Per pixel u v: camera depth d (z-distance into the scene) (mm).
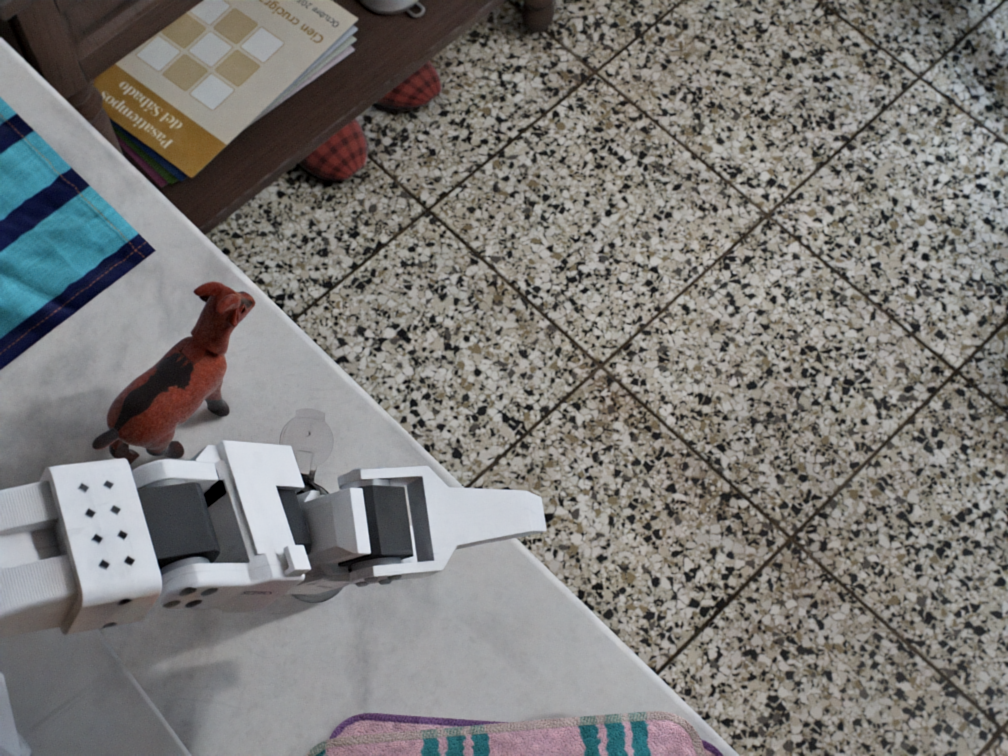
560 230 1936
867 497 1790
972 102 2027
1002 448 1818
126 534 535
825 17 2083
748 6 2089
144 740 714
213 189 1763
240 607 580
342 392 805
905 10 2090
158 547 543
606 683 741
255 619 752
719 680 1696
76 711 719
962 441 1821
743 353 1867
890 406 1839
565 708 736
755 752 1663
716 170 1978
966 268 1921
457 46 2054
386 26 1864
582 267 1914
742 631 1719
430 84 1988
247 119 1786
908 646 1716
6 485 780
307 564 573
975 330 1884
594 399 1838
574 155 1984
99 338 816
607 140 1994
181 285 830
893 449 1816
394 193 1956
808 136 2001
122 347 814
